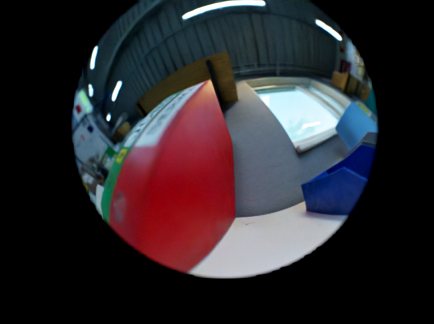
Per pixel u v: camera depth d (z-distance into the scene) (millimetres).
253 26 781
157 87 528
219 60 436
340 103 384
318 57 772
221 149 169
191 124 78
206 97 137
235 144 367
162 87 538
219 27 843
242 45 1182
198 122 94
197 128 89
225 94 625
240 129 428
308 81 963
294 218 54
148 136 54
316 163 172
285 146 283
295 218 53
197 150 79
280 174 214
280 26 631
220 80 543
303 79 969
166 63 1338
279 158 258
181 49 1167
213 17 646
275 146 300
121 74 973
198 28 848
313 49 686
